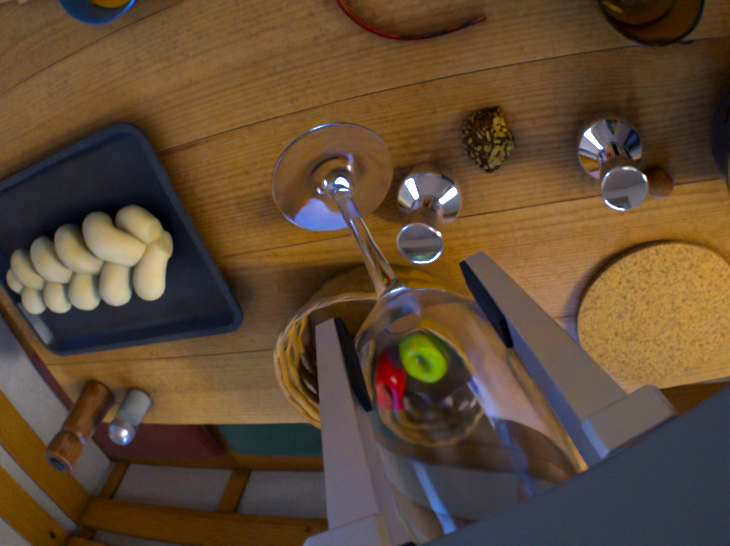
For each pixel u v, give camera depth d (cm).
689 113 43.0
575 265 53.9
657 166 46.4
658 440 7.9
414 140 49.9
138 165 56.4
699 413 7.9
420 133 49.4
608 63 42.4
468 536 8.0
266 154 53.3
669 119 43.8
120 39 48.7
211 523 124.2
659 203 48.3
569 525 7.4
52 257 59.1
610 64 42.4
